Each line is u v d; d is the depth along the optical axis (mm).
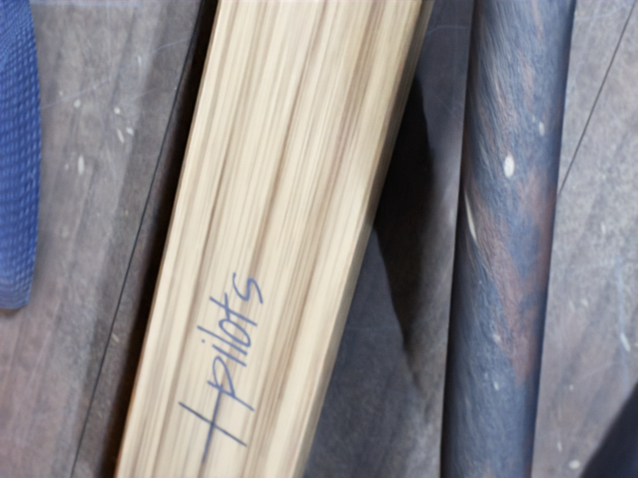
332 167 315
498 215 254
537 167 253
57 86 359
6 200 359
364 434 352
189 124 348
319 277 323
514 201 253
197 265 334
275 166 320
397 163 331
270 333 332
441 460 269
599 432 329
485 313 257
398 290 339
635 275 317
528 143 251
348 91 309
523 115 250
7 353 386
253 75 316
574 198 317
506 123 251
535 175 253
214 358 339
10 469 396
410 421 347
